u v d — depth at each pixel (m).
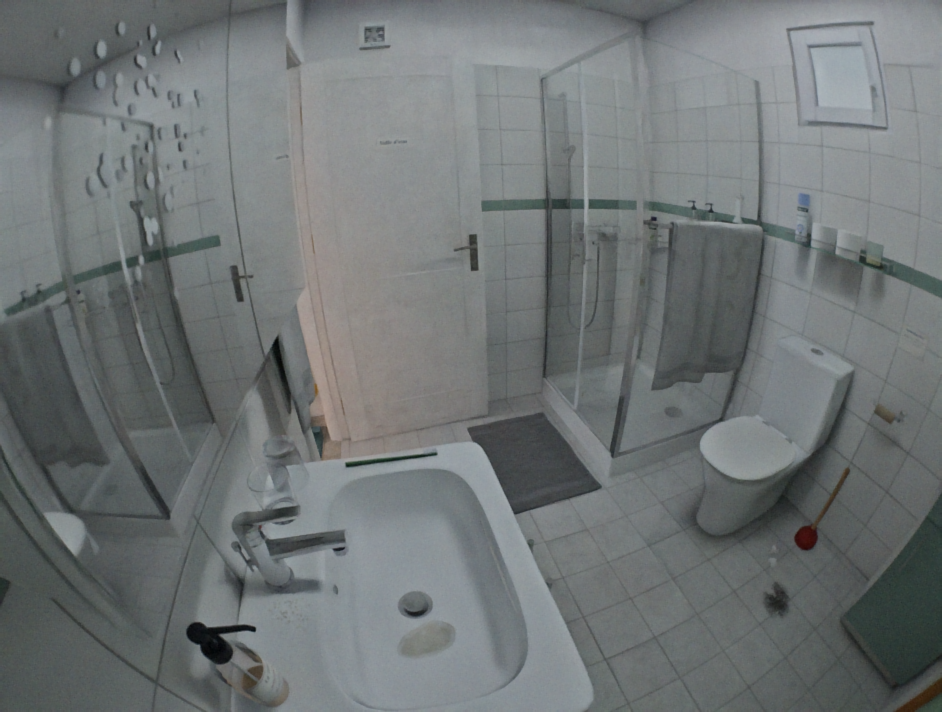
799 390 1.189
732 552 1.205
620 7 1.581
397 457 0.763
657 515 1.502
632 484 1.714
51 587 0.070
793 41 0.854
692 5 1.296
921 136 0.457
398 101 1.582
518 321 2.354
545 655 0.371
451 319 2.078
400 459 0.764
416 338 2.058
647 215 1.292
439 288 1.993
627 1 1.482
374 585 0.609
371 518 0.738
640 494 1.643
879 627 0.443
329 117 1.524
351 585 0.592
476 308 2.096
